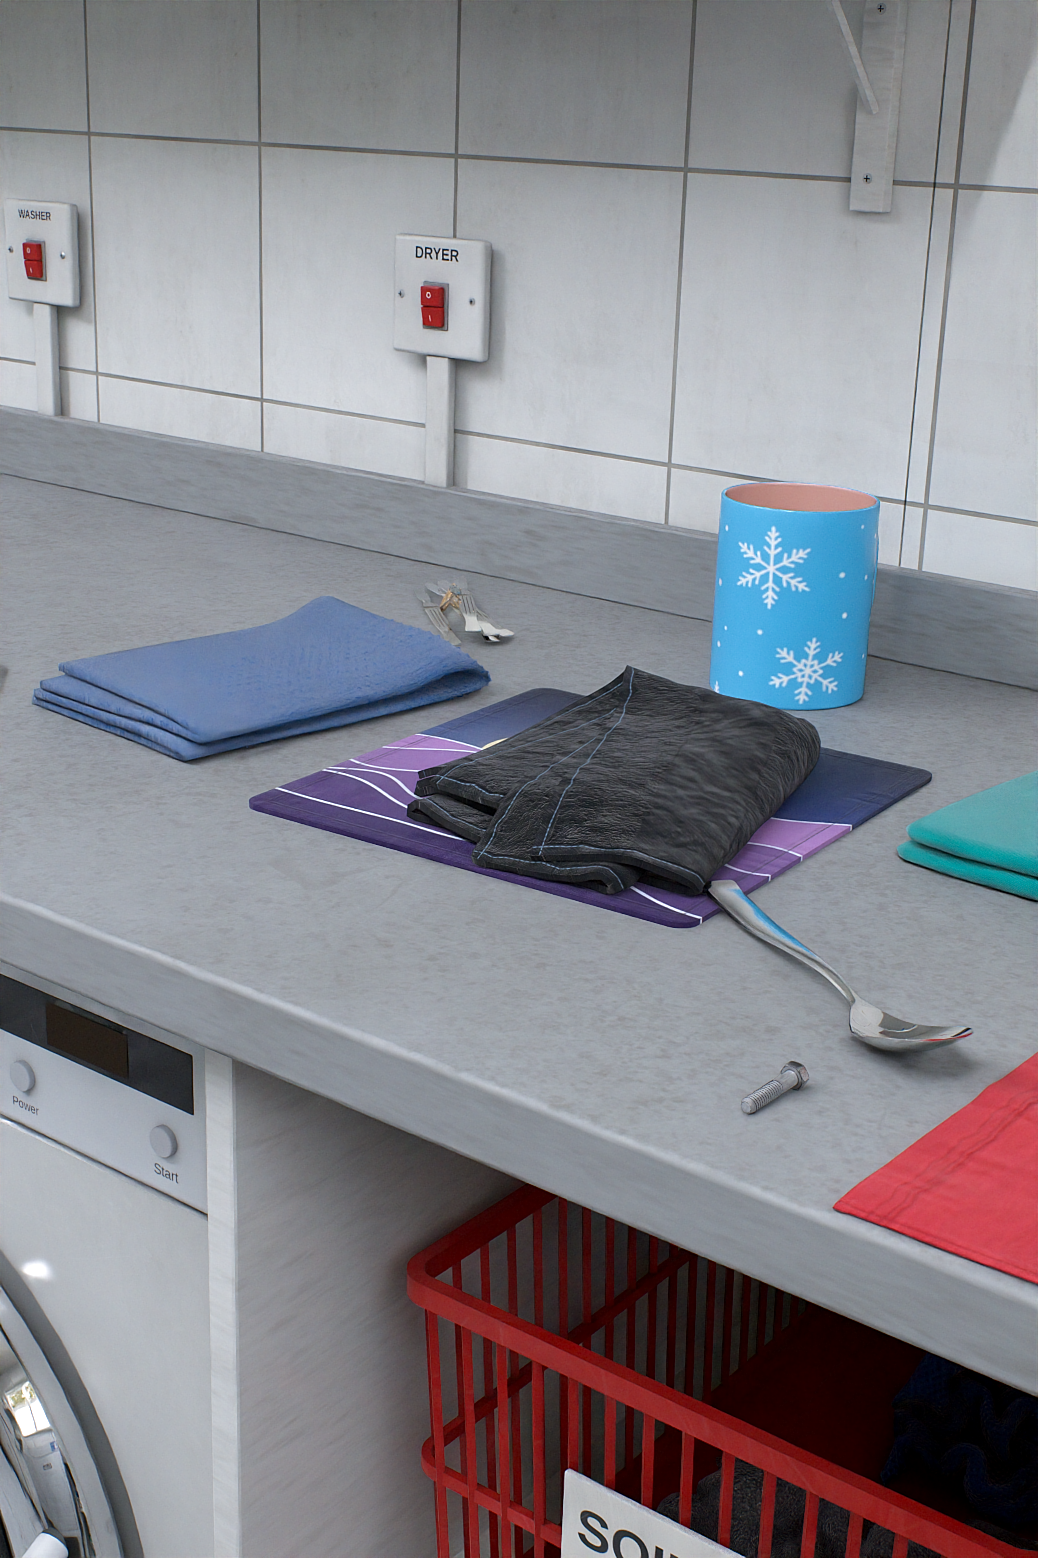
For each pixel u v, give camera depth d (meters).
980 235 1.266
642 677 1.119
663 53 1.372
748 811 0.996
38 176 1.776
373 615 1.289
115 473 1.770
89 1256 1.065
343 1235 0.988
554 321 1.478
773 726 1.068
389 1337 1.038
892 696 1.268
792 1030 0.812
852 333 1.335
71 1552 1.079
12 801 1.036
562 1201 1.068
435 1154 1.034
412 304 1.529
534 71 1.438
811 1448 1.227
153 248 1.710
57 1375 1.097
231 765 1.101
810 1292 0.689
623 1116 0.740
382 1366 1.038
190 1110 0.978
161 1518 1.081
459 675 1.247
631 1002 0.832
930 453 1.321
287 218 1.612
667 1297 1.269
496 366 1.519
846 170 1.311
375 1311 1.023
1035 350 1.261
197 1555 1.068
